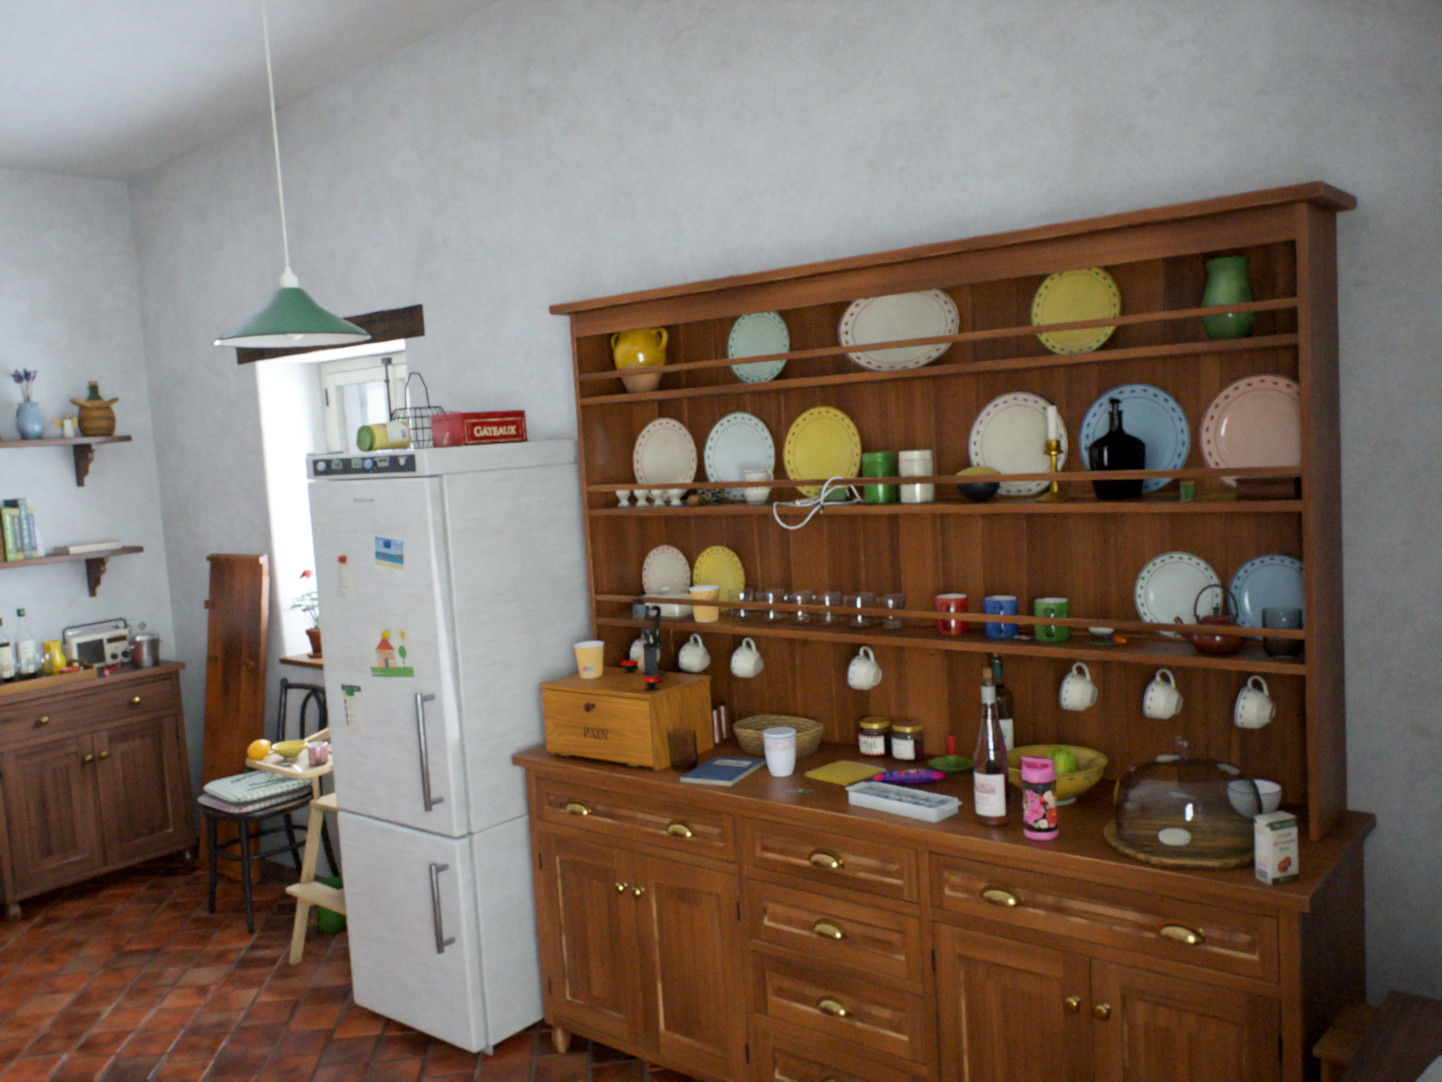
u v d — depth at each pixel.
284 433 5.318
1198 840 2.488
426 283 4.455
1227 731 2.820
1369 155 2.526
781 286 3.187
